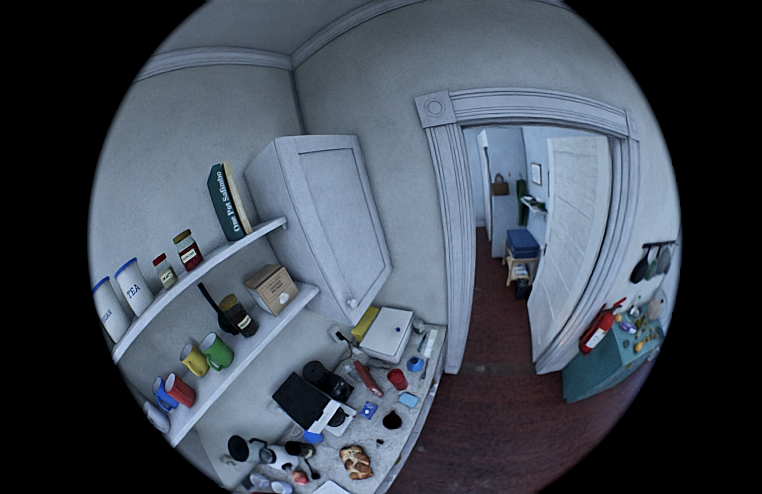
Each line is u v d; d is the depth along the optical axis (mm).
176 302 238
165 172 196
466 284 785
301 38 369
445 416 906
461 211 639
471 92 399
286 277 523
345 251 625
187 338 238
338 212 596
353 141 654
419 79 456
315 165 493
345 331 1031
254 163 439
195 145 285
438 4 187
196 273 225
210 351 222
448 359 1209
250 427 271
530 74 252
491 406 824
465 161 557
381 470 247
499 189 2186
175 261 260
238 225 362
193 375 173
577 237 675
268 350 545
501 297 1990
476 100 411
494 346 1410
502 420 637
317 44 440
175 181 244
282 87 565
